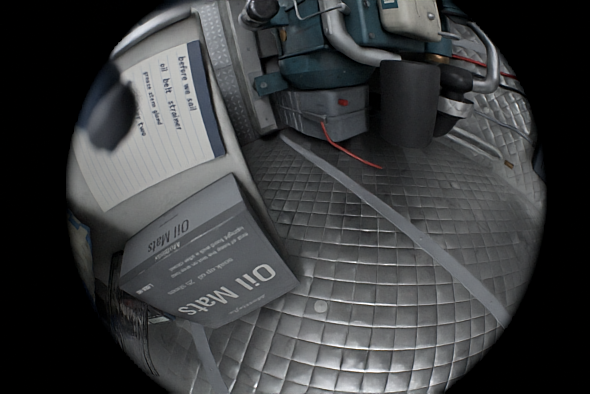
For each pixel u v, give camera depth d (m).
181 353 0.249
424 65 0.256
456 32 0.332
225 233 0.174
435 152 0.689
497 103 0.366
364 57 0.334
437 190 0.521
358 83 0.564
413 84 0.293
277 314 0.338
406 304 0.300
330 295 0.356
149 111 0.130
